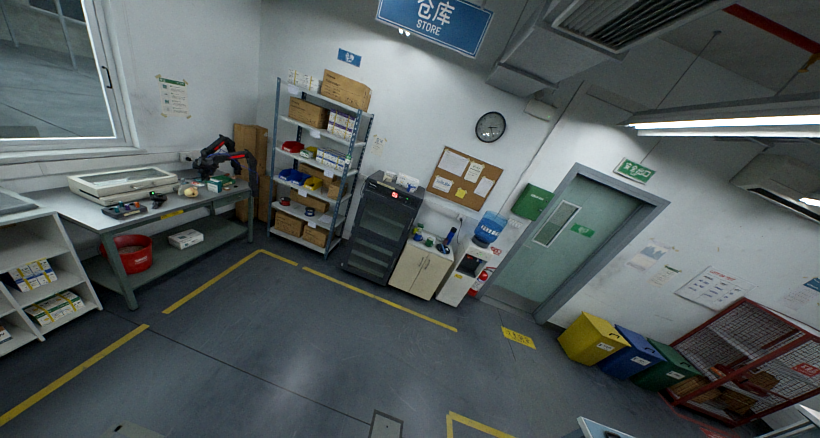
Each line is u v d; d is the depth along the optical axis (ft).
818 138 3.906
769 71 4.898
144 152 5.409
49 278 3.970
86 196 4.189
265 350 5.236
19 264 3.382
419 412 5.222
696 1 1.886
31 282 3.765
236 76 6.913
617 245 7.856
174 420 3.748
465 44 3.406
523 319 10.034
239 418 4.066
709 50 5.093
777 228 6.651
